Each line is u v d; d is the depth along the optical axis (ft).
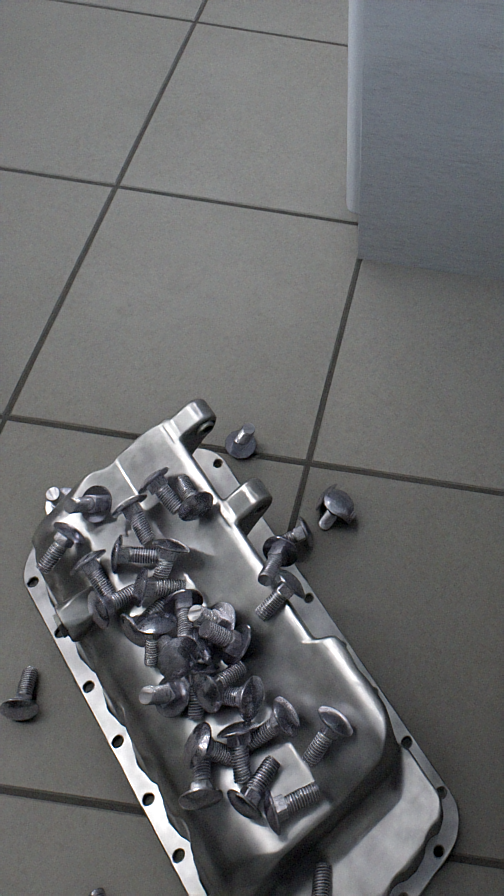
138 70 4.456
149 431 2.975
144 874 2.589
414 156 3.450
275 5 4.836
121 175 4.069
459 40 3.045
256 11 4.793
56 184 3.998
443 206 3.630
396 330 3.728
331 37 4.731
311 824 2.425
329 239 3.966
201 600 2.669
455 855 2.692
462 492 3.348
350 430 3.449
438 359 3.667
